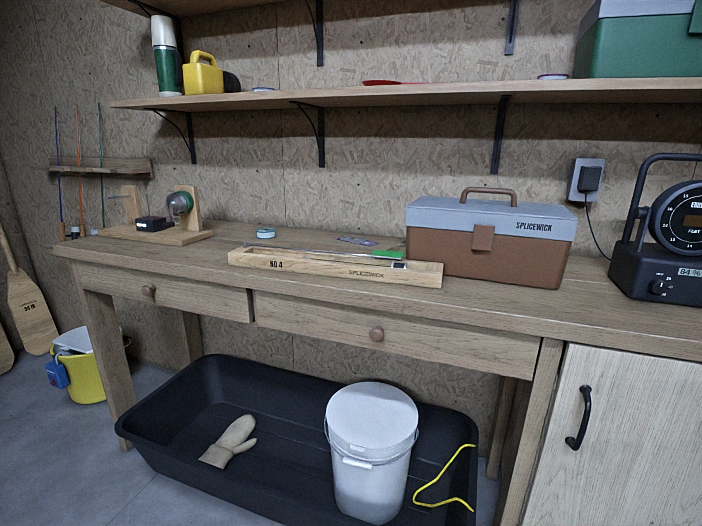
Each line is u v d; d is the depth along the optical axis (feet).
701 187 2.125
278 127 4.063
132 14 4.258
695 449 2.045
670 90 2.229
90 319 3.843
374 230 4.050
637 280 2.320
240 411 5.196
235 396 5.306
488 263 2.627
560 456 2.361
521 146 3.291
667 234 2.262
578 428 2.258
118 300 6.048
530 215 2.416
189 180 4.732
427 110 3.473
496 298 2.387
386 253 2.857
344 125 3.798
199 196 4.756
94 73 4.735
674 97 2.515
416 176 3.706
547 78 2.625
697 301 2.231
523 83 2.453
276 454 4.476
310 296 2.636
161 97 3.511
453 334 2.413
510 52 3.077
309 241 3.735
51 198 5.850
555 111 3.114
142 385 5.742
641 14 2.174
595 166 2.894
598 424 2.204
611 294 2.465
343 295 2.535
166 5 3.678
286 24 3.676
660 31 2.170
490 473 4.150
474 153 3.448
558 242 2.399
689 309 2.237
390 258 2.756
